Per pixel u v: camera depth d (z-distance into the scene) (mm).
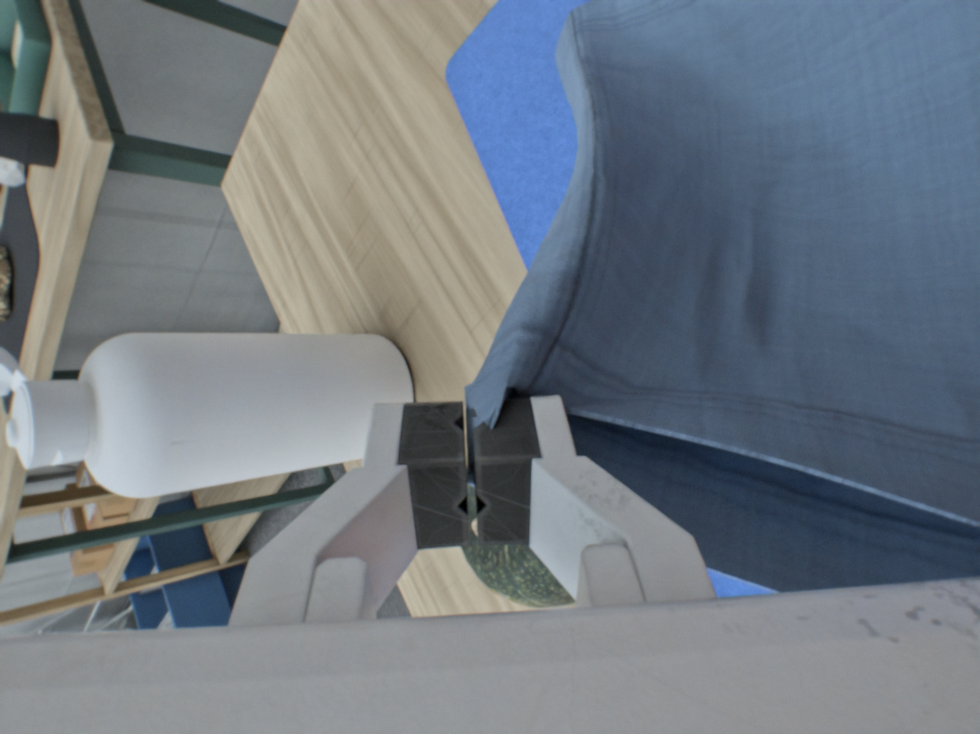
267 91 441
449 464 88
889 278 152
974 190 154
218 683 51
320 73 395
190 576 2224
